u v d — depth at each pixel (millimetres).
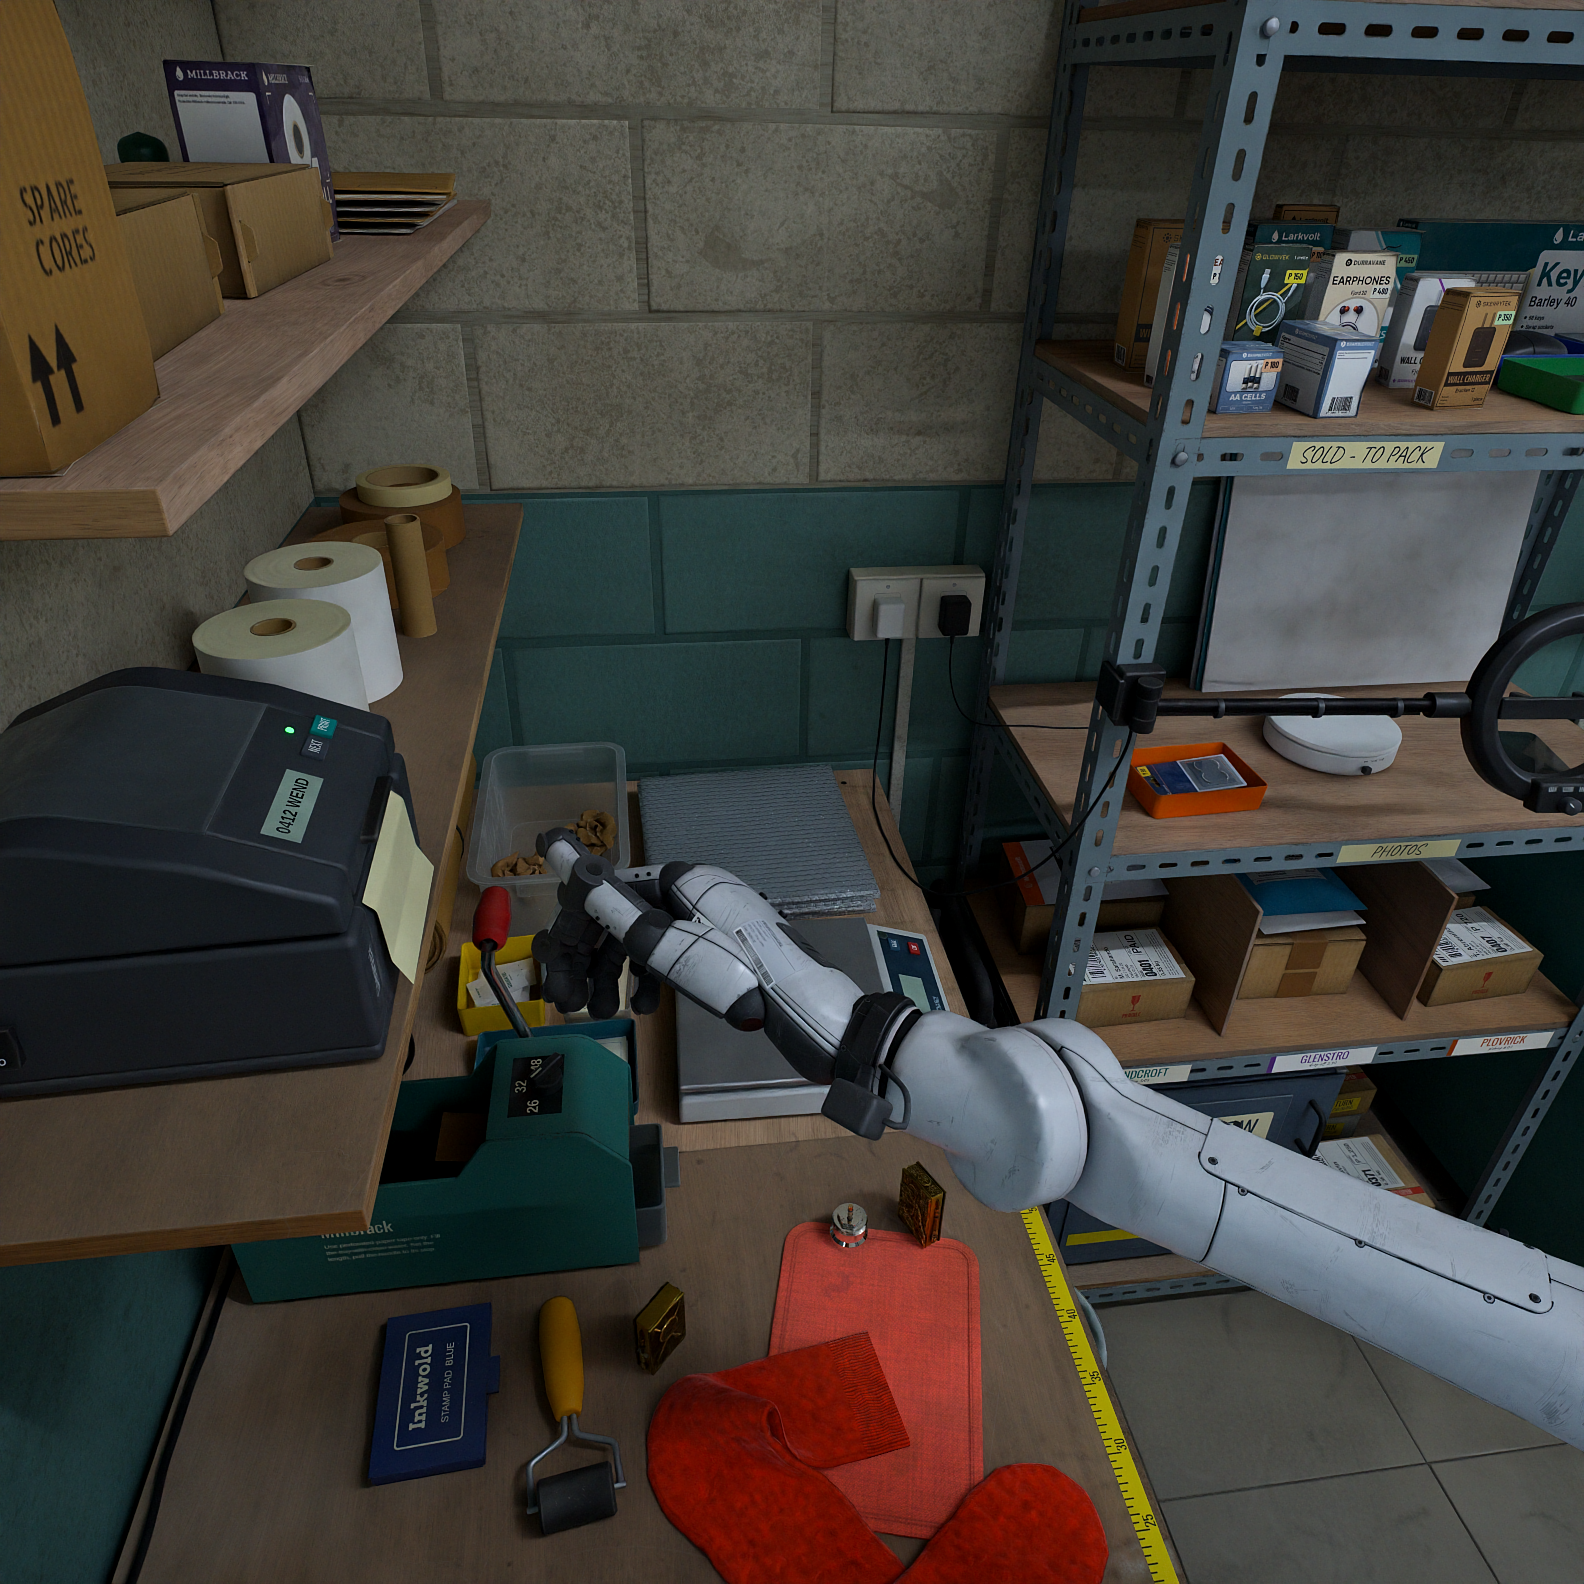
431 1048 1101
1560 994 1531
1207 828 1253
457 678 916
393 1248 847
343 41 1083
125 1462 750
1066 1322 868
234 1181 492
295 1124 520
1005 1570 711
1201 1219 497
